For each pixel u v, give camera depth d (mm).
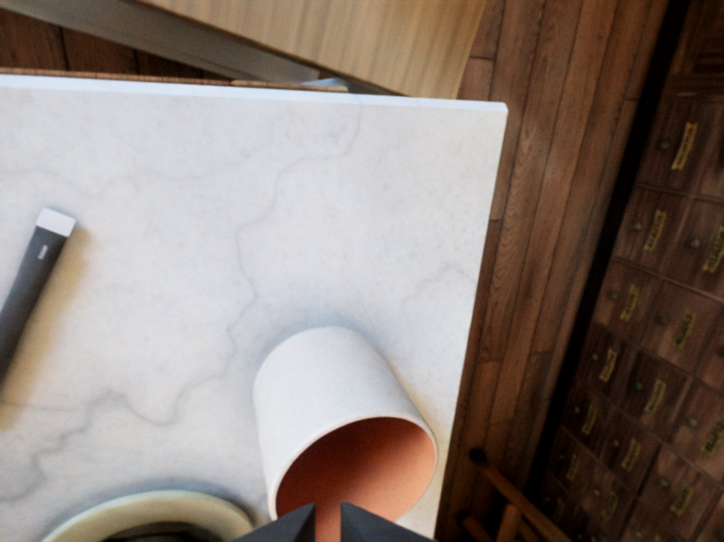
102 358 200
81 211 172
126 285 190
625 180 1459
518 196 1379
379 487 215
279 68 855
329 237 215
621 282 1478
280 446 168
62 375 196
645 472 1464
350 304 235
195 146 177
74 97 156
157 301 198
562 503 1852
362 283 233
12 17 798
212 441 241
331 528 197
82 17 720
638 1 1239
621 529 1576
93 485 226
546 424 1944
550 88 1257
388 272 235
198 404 228
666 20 1283
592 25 1220
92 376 202
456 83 384
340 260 222
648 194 1356
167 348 209
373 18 338
